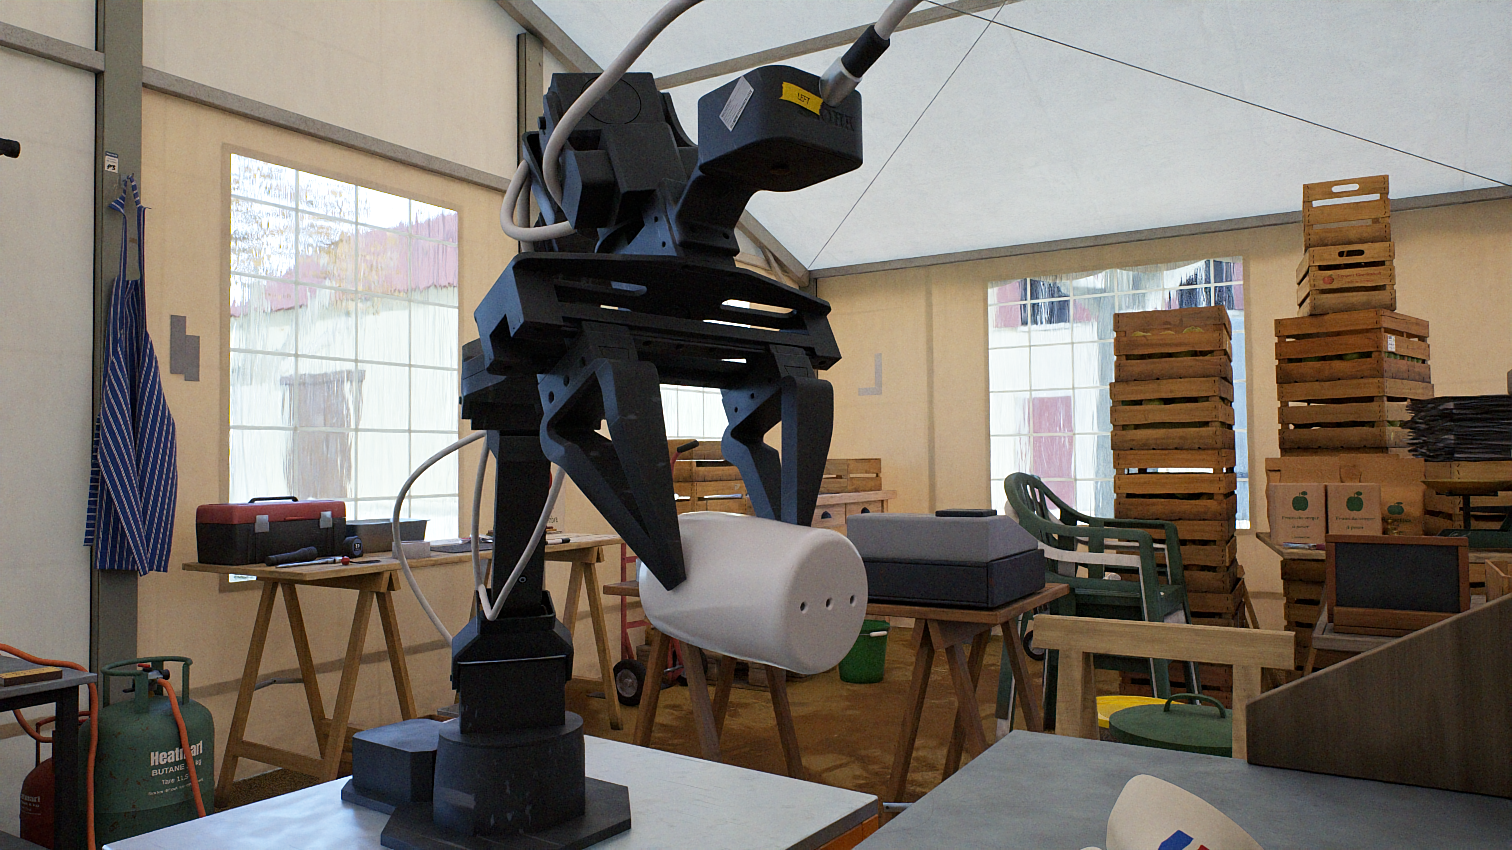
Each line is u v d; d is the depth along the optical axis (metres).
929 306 6.383
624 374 0.347
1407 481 3.398
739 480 5.349
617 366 0.346
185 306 3.340
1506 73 4.155
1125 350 4.011
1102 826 0.712
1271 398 5.374
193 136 3.378
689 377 0.419
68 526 3.026
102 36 3.109
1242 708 1.815
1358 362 4.038
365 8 3.966
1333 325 4.107
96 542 3.018
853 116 0.354
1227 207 5.360
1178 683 4.175
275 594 3.337
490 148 4.510
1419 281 5.038
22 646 2.920
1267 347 5.390
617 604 5.160
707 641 0.355
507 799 0.837
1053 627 2.021
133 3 3.173
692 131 5.459
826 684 4.820
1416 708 0.790
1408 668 0.793
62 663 2.410
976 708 2.084
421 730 0.992
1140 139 4.900
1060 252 5.961
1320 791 0.781
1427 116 4.459
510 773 0.838
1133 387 4.000
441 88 4.281
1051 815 0.735
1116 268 5.792
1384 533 3.311
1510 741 0.759
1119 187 5.309
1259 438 5.397
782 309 6.652
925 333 6.395
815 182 0.379
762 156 0.350
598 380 0.350
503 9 4.602
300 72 3.719
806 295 0.430
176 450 3.155
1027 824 0.718
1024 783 0.808
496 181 4.457
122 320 3.056
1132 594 3.423
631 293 0.391
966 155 5.235
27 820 2.650
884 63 4.671
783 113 0.334
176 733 2.518
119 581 3.093
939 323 6.350
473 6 4.449
